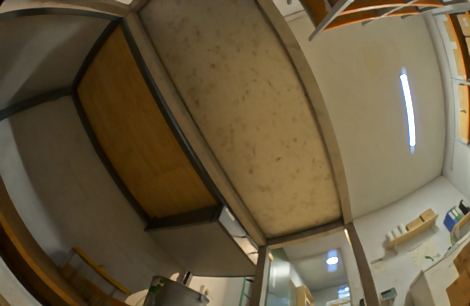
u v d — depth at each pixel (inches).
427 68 50.63
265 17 12.72
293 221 22.65
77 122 27.42
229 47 14.71
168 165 28.87
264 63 14.88
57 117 22.11
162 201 33.63
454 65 30.41
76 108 26.24
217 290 48.92
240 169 20.48
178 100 17.30
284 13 53.02
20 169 11.90
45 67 13.43
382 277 56.77
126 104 25.16
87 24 14.44
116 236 28.90
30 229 10.90
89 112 27.76
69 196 21.86
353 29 58.12
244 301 58.29
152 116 25.24
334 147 15.77
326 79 73.97
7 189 8.00
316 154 17.85
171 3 12.94
